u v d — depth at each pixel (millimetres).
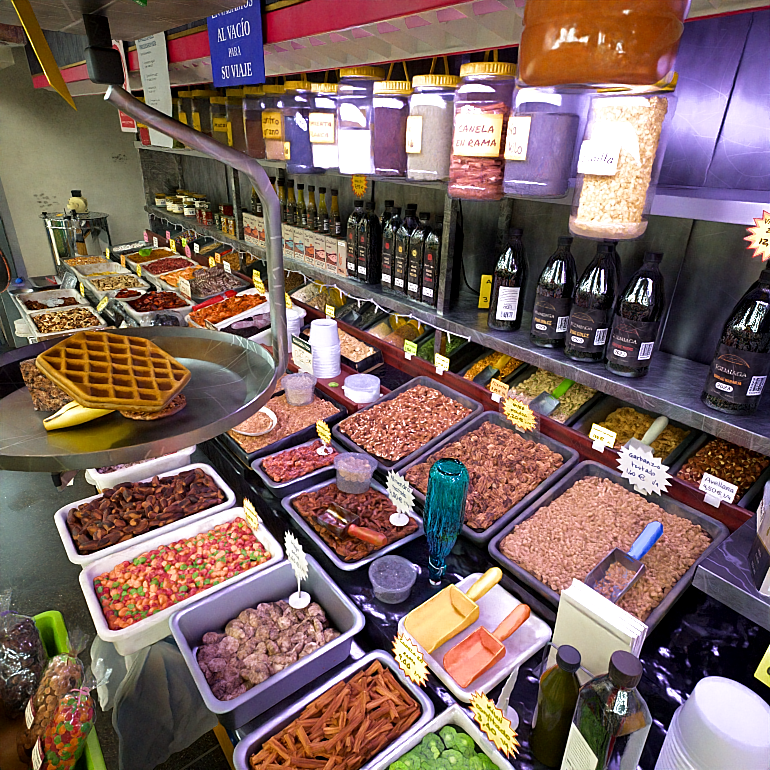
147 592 1179
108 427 736
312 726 934
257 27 1222
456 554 1294
